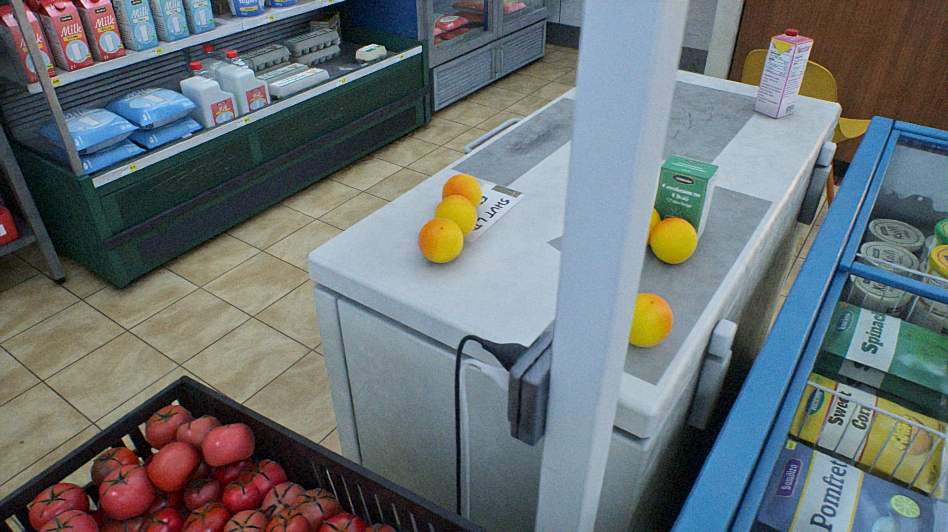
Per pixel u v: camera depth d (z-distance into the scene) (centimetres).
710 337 100.9
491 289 104.7
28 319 234.3
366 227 119.8
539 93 416.1
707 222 121.4
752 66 240.7
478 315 99.4
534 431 71.3
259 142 277.1
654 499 111.9
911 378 122.4
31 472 180.3
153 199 244.6
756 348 197.2
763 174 137.1
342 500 84.7
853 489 100.0
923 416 117.9
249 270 259.2
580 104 50.9
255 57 306.7
